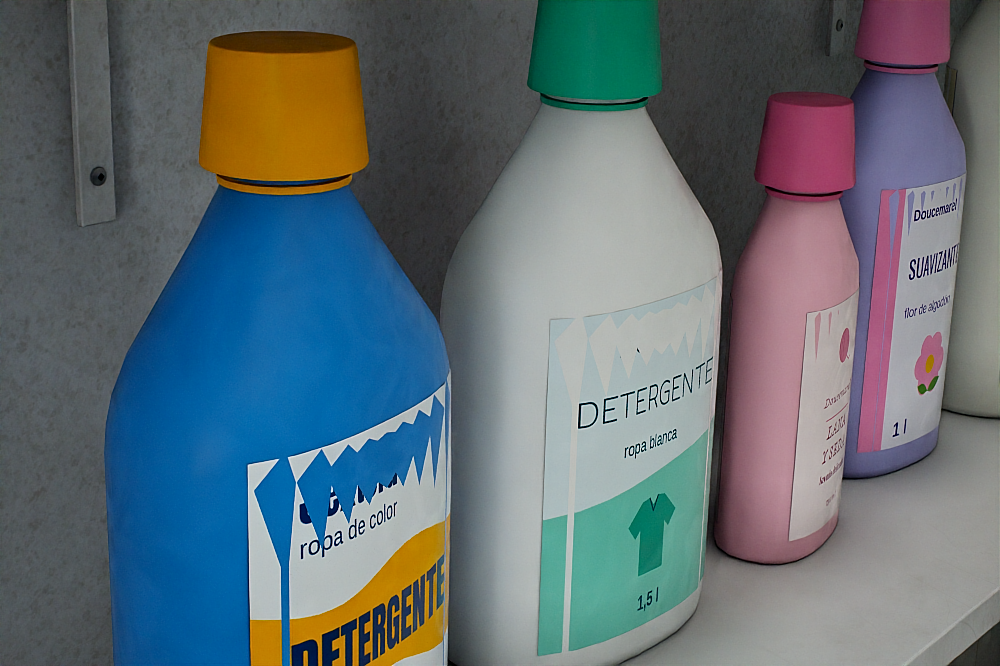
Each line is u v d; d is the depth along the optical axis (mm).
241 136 592
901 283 1005
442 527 679
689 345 796
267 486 589
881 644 844
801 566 924
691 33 1071
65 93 715
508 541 772
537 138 766
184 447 582
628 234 755
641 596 813
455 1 893
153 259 771
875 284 999
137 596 606
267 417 585
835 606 881
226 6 773
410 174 894
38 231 719
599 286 747
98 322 754
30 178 710
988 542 959
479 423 762
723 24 1098
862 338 1008
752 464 908
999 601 910
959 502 1010
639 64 752
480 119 929
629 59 748
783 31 1158
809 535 928
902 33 980
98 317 753
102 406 765
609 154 755
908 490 1025
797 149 877
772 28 1146
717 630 854
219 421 581
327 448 601
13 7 687
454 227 931
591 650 799
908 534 966
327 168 598
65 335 741
